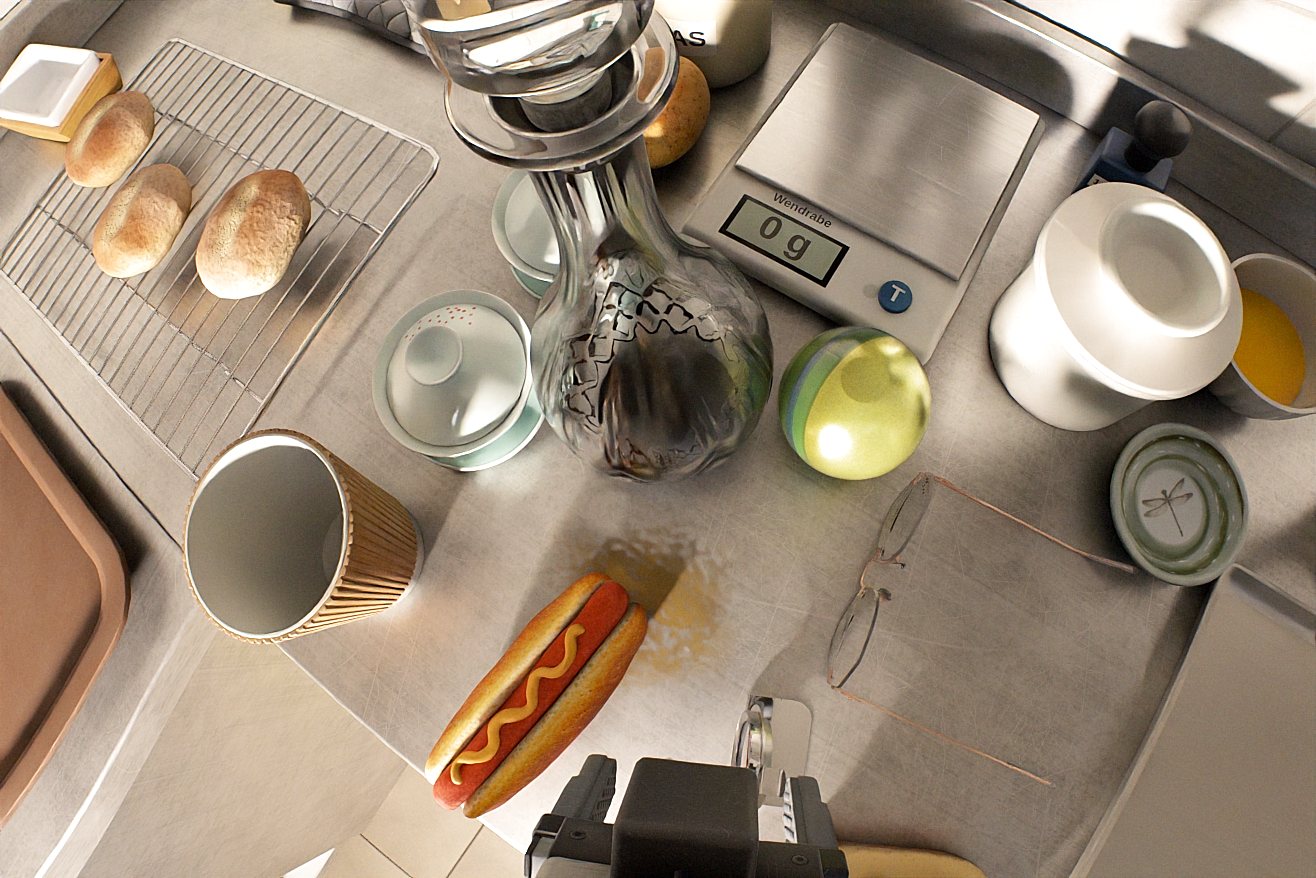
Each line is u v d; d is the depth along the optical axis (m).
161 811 0.471
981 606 0.356
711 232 0.406
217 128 0.514
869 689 0.352
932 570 0.365
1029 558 0.360
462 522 0.400
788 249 0.397
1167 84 0.370
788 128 0.415
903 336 0.377
